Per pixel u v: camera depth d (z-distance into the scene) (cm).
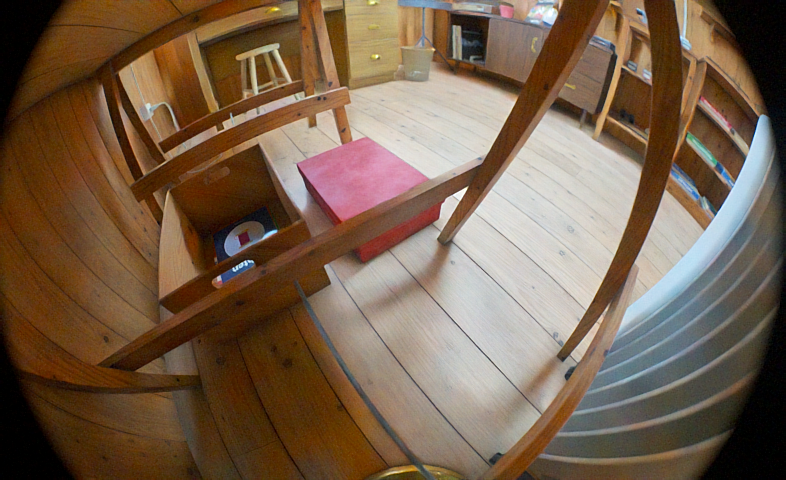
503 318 49.0
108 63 24.8
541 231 65.1
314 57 170.5
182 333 23.8
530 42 113.0
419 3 144.8
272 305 48.3
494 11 119.8
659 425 6.0
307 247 29.8
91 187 30.1
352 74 144.3
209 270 33.4
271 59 148.1
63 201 18.1
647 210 17.8
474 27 167.2
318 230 68.1
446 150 95.0
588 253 58.7
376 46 138.1
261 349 45.5
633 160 102.4
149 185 51.1
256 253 37.7
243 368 42.2
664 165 13.9
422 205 39.7
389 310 52.0
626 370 18.9
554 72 21.0
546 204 73.1
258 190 70.6
